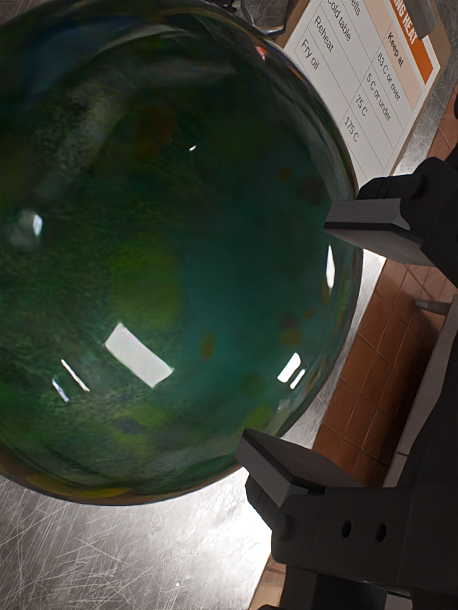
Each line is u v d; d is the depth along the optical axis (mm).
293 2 622
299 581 139
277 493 151
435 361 2719
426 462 110
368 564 103
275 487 152
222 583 701
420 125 820
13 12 437
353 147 721
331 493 119
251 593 741
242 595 729
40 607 537
